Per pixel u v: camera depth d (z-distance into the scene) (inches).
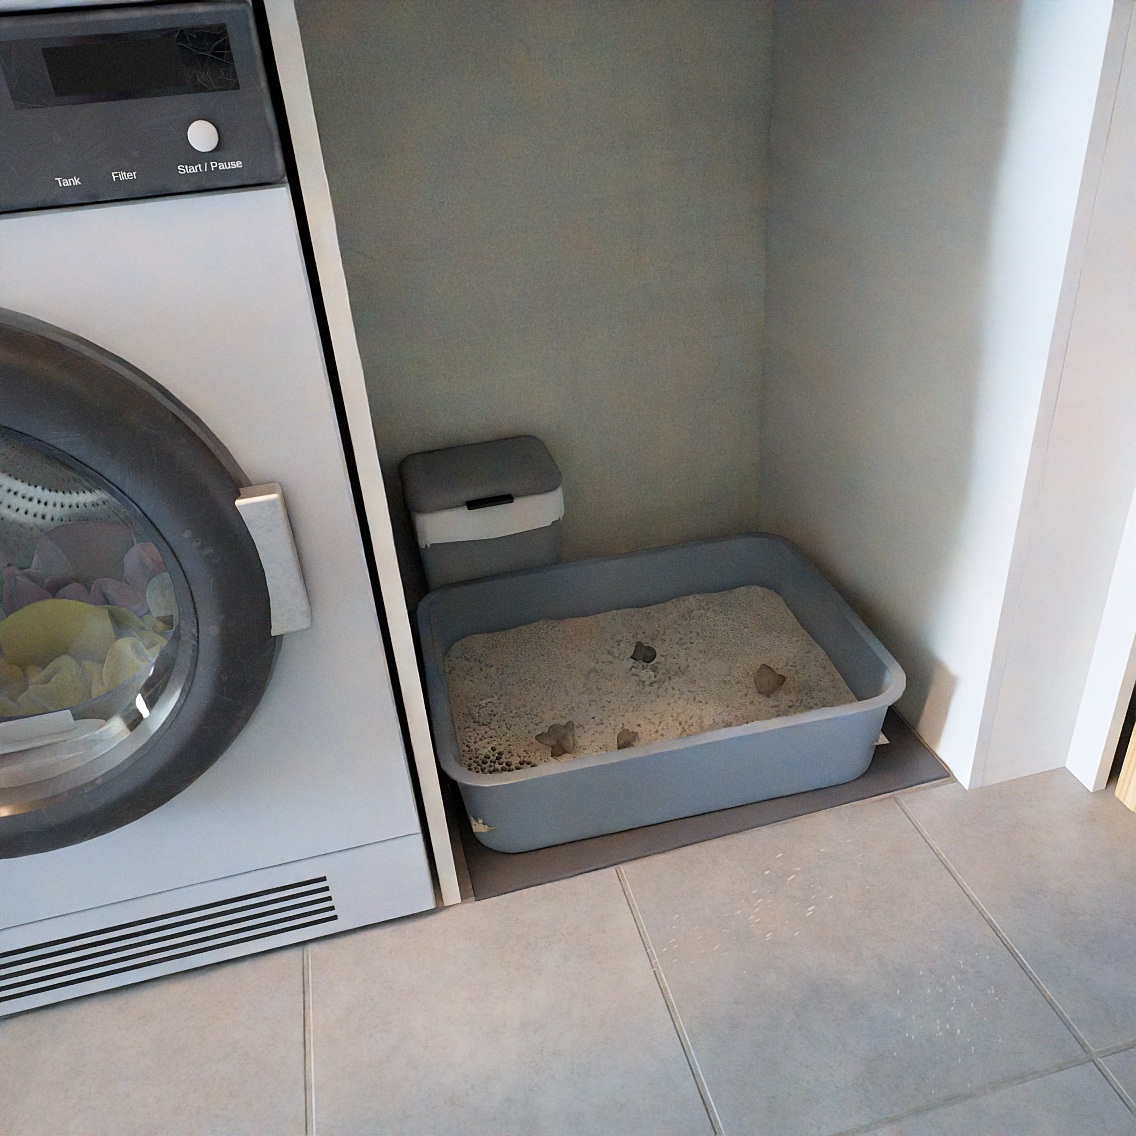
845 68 43.00
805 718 41.05
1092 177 30.98
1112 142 30.57
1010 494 37.25
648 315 54.55
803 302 51.06
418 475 51.18
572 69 47.50
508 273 51.48
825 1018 35.22
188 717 30.48
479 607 52.57
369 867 37.80
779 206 51.71
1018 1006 35.13
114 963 36.88
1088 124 30.17
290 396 28.18
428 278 50.58
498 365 53.77
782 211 51.48
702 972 37.15
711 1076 33.66
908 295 41.48
